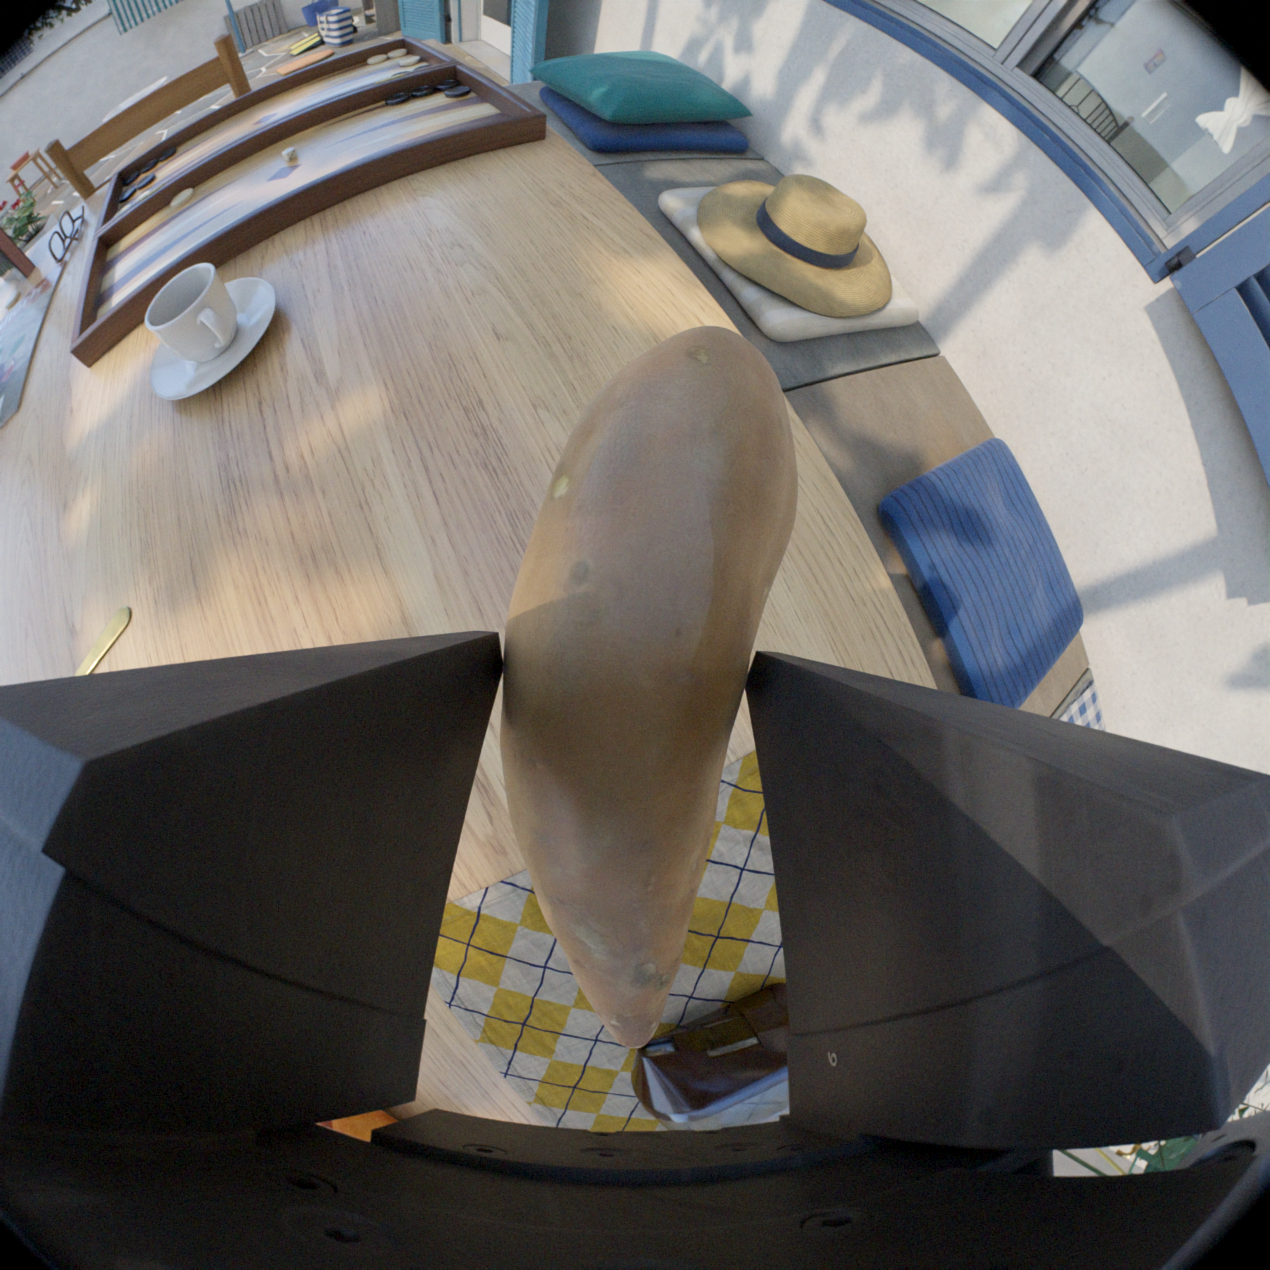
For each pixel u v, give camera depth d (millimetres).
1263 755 313
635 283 285
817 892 59
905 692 55
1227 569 351
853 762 55
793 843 70
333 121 273
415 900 56
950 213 516
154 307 175
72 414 208
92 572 204
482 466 253
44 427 200
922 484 608
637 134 651
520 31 828
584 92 577
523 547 251
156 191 209
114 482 213
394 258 263
